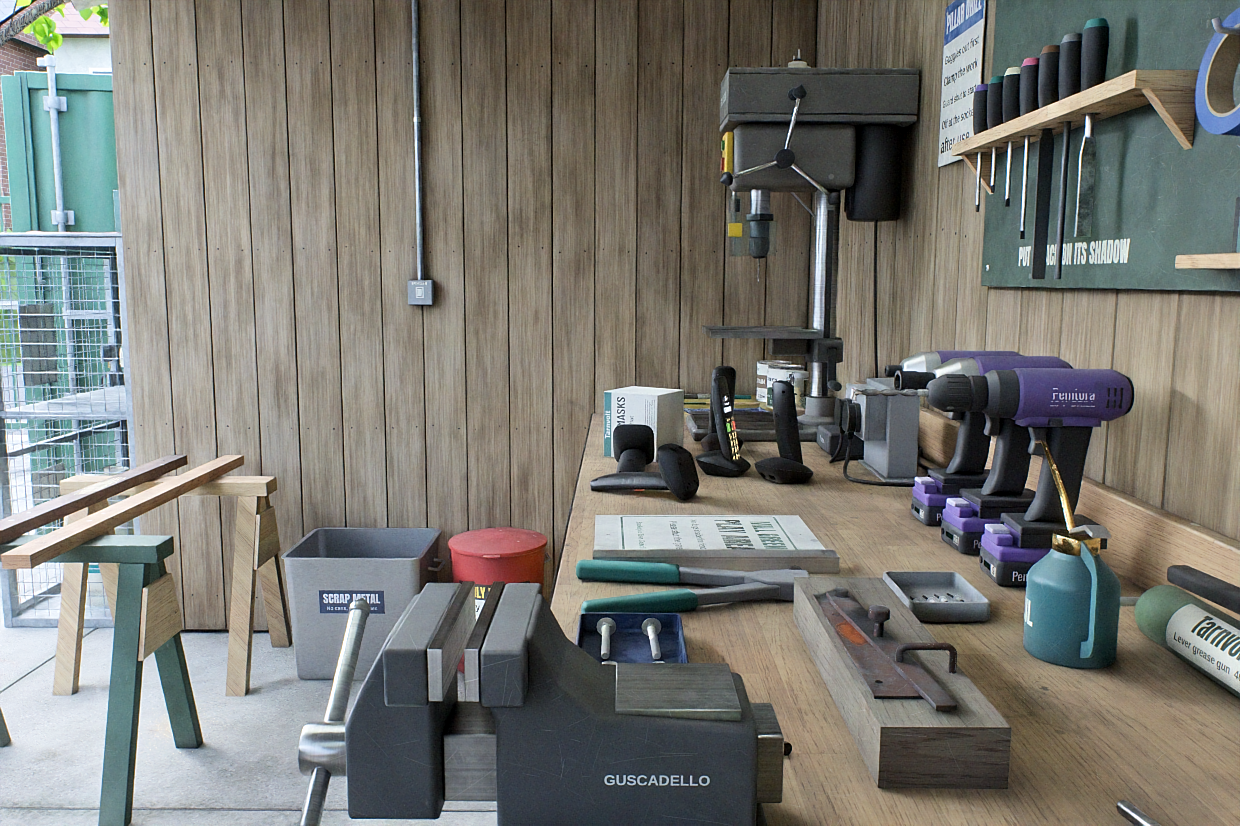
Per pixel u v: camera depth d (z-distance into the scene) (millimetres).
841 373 2795
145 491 2736
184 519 3392
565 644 639
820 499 1568
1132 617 1026
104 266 4159
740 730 576
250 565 2993
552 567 3413
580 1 3163
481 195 3244
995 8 1651
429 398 3334
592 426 2328
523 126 3215
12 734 2685
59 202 4222
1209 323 1043
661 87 3198
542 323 3301
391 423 3346
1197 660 855
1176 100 1033
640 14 3168
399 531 3332
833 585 983
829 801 661
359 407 3339
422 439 3353
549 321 3300
